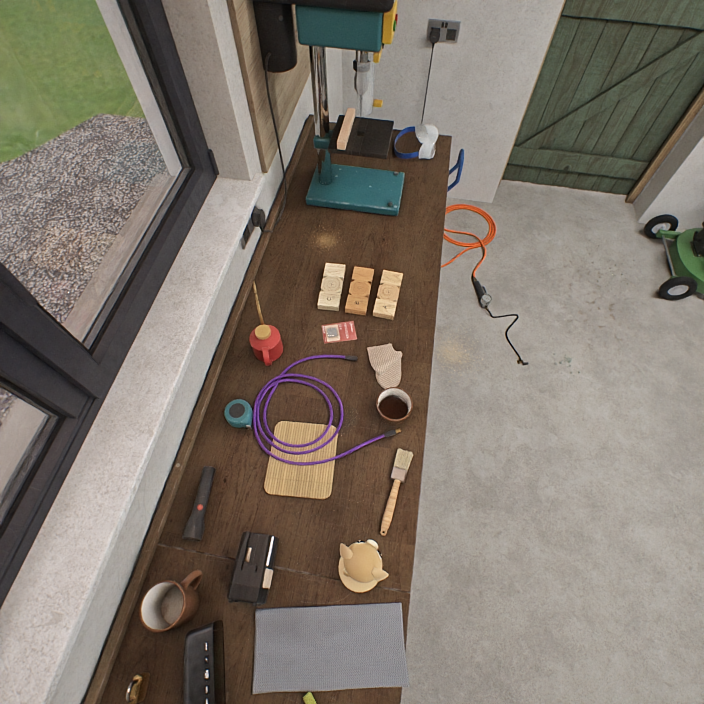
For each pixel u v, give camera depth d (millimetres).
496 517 1811
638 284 2464
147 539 903
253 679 802
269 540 862
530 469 1916
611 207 2787
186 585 808
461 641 1588
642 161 2591
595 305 2382
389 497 967
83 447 820
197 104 1034
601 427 2021
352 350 1169
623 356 2219
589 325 2313
